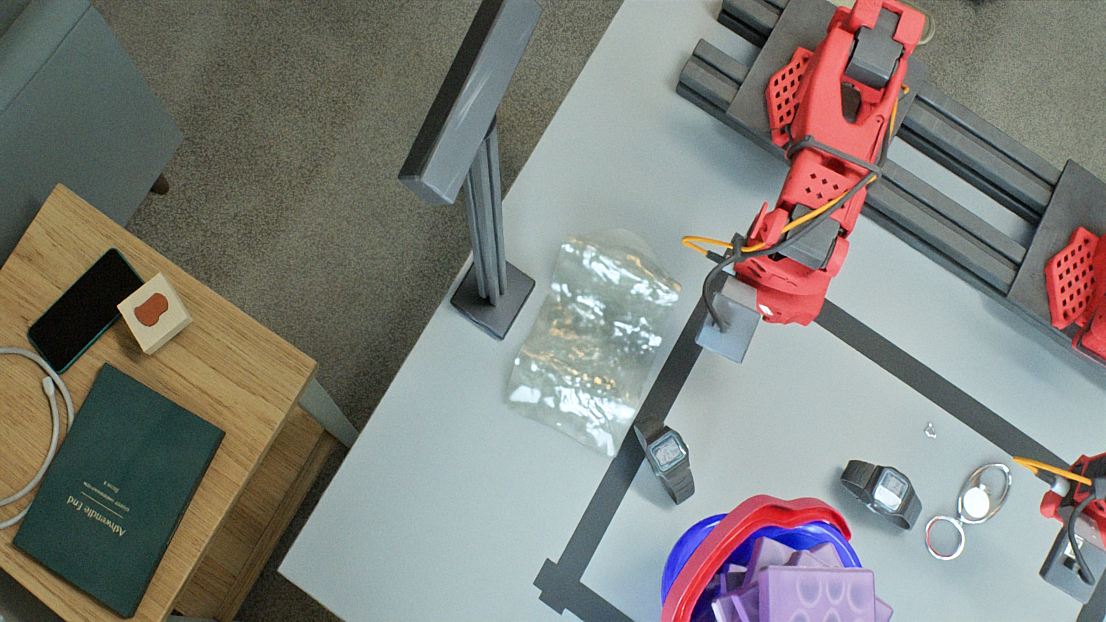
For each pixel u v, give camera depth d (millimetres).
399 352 1905
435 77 2030
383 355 1903
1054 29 2094
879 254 1014
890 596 941
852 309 1001
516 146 2003
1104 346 886
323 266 1938
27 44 1369
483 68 601
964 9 2097
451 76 610
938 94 1010
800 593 633
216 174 1973
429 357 979
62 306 1325
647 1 1069
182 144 1984
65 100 1453
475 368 978
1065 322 939
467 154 598
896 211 982
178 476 1268
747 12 1025
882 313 1001
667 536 947
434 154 585
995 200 1030
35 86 1381
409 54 2040
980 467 966
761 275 758
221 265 1933
